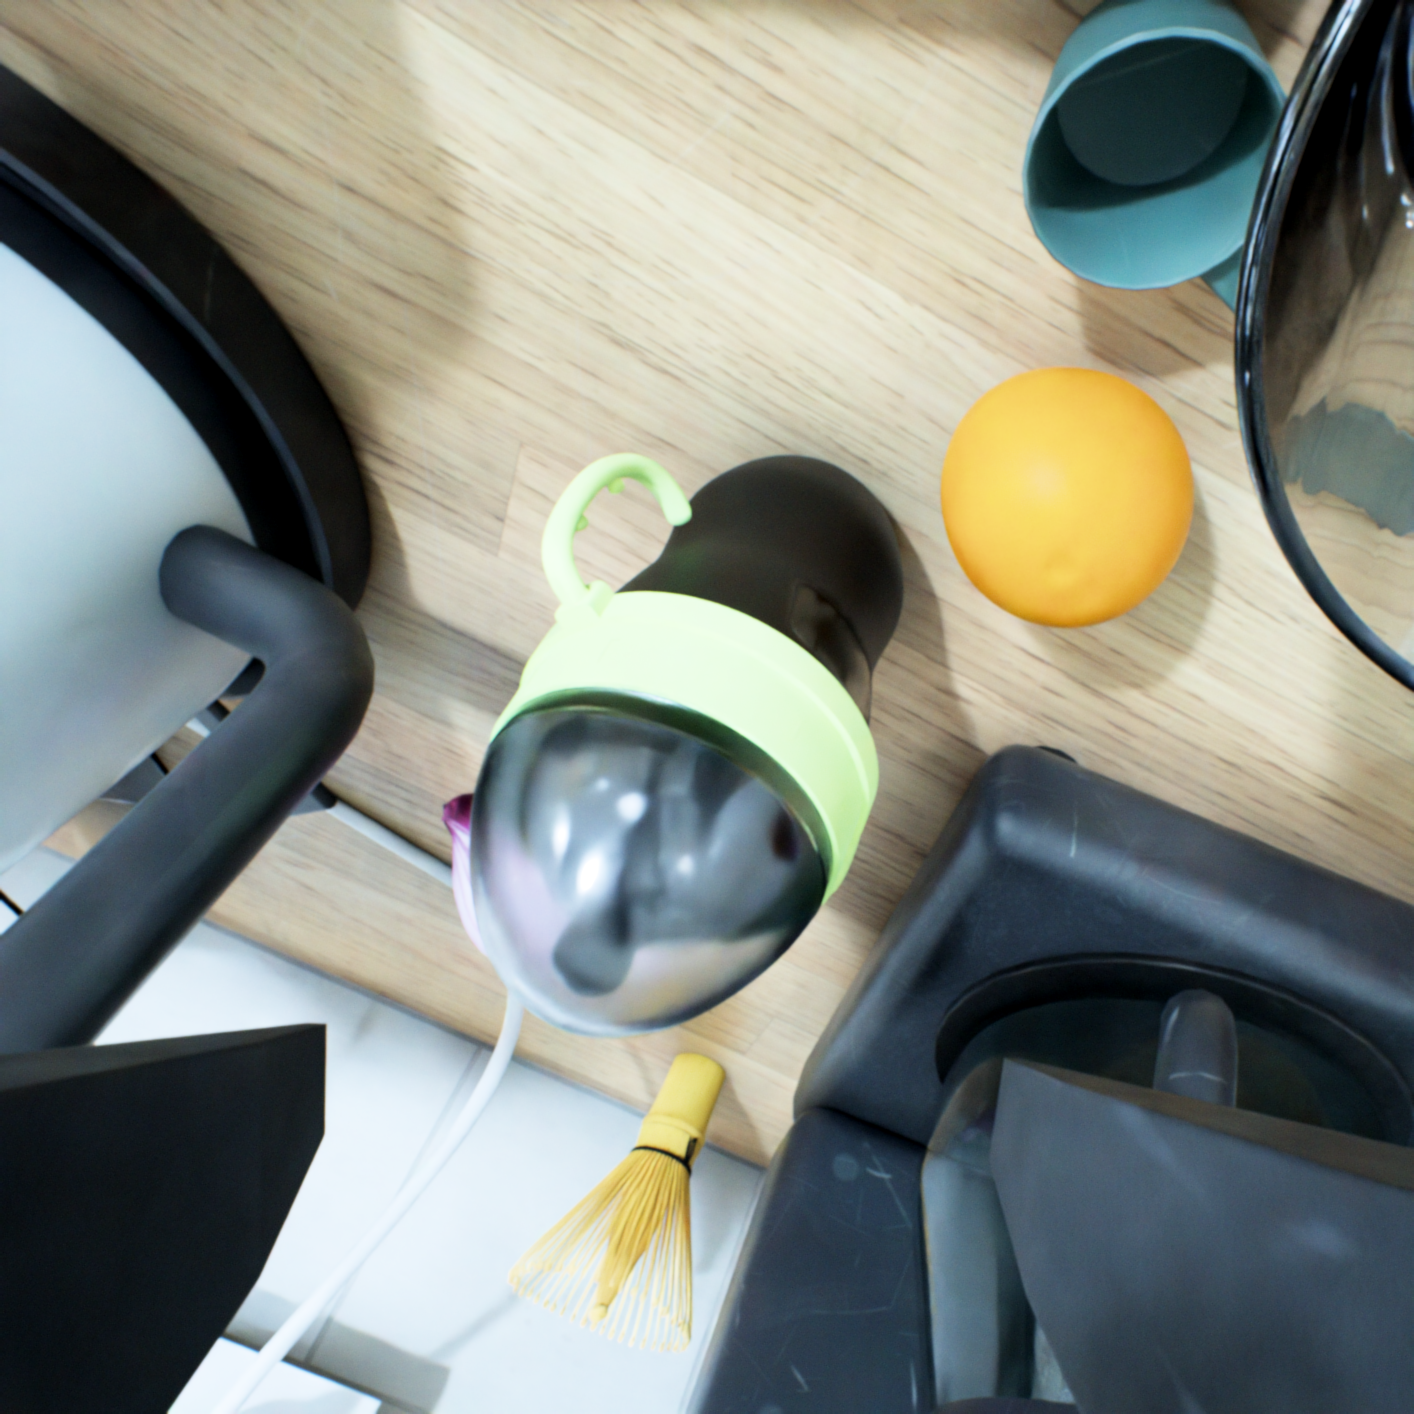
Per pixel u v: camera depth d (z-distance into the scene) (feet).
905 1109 1.359
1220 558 0.905
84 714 0.911
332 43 0.805
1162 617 0.957
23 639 0.847
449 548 1.114
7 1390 0.205
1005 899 1.039
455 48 0.784
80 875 0.730
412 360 0.971
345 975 1.844
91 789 0.980
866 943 1.406
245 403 0.989
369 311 0.948
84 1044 0.707
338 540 1.064
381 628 1.223
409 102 0.817
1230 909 1.003
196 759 0.795
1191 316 0.781
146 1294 0.238
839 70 0.731
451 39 0.781
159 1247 0.240
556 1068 1.890
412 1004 1.857
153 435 0.913
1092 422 0.723
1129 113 0.693
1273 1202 0.216
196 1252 0.255
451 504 1.073
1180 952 1.029
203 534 0.942
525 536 1.077
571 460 1.001
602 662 0.702
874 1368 1.223
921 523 0.952
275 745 0.817
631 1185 1.616
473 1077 1.866
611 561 1.071
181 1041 0.264
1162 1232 0.251
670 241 0.838
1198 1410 0.236
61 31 0.861
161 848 0.749
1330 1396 0.200
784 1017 1.585
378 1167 1.747
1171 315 0.784
